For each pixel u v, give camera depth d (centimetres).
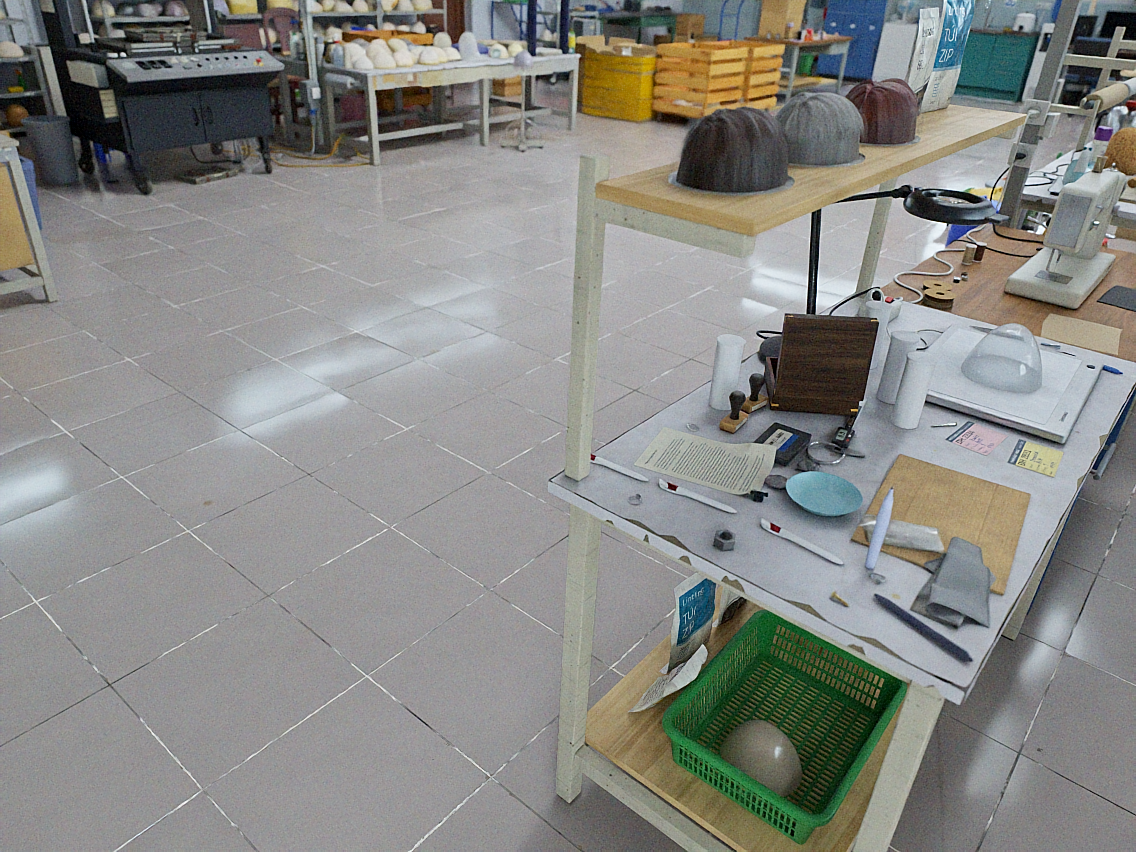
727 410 156.9
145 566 232.5
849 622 107.5
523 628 216.7
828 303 433.2
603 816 170.2
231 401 317.4
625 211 108.5
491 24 1122.2
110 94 528.9
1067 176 303.8
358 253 475.6
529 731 188.1
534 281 445.8
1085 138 372.5
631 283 448.7
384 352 360.9
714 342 383.5
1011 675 208.5
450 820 168.2
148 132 551.1
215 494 263.9
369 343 368.5
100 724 185.4
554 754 182.9
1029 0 1117.0
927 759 185.4
